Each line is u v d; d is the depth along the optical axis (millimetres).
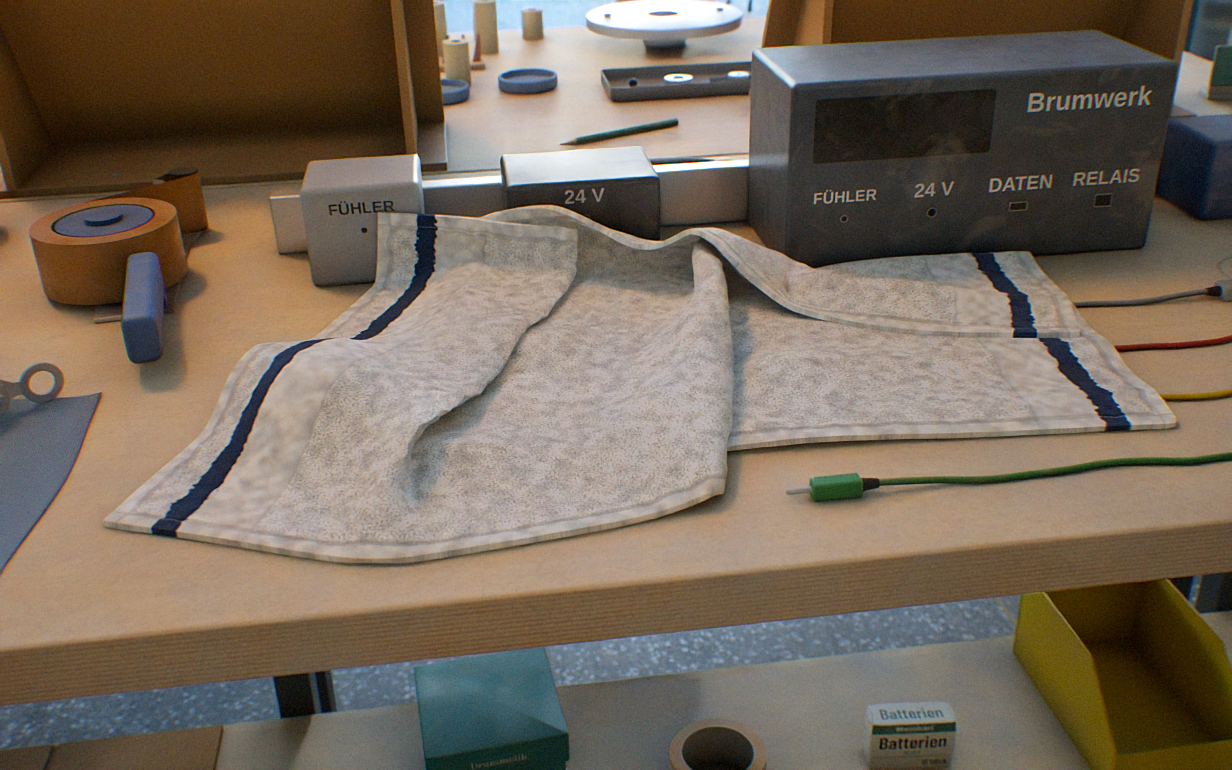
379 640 599
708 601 617
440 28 1669
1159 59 924
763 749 1261
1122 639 1472
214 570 623
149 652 584
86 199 1165
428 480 681
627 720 1375
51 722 1683
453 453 695
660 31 1620
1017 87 907
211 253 1028
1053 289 893
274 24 1218
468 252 946
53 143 1289
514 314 860
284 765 1326
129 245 910
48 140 1274
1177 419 738
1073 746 1323
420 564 623
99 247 901
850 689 1411
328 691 1523
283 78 1274
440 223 939
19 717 1694
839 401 754
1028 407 740
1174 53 1273
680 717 1377
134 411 779
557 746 1193
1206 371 793
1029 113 917
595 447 706
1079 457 701
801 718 1371
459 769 1178
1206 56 4096
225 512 663
